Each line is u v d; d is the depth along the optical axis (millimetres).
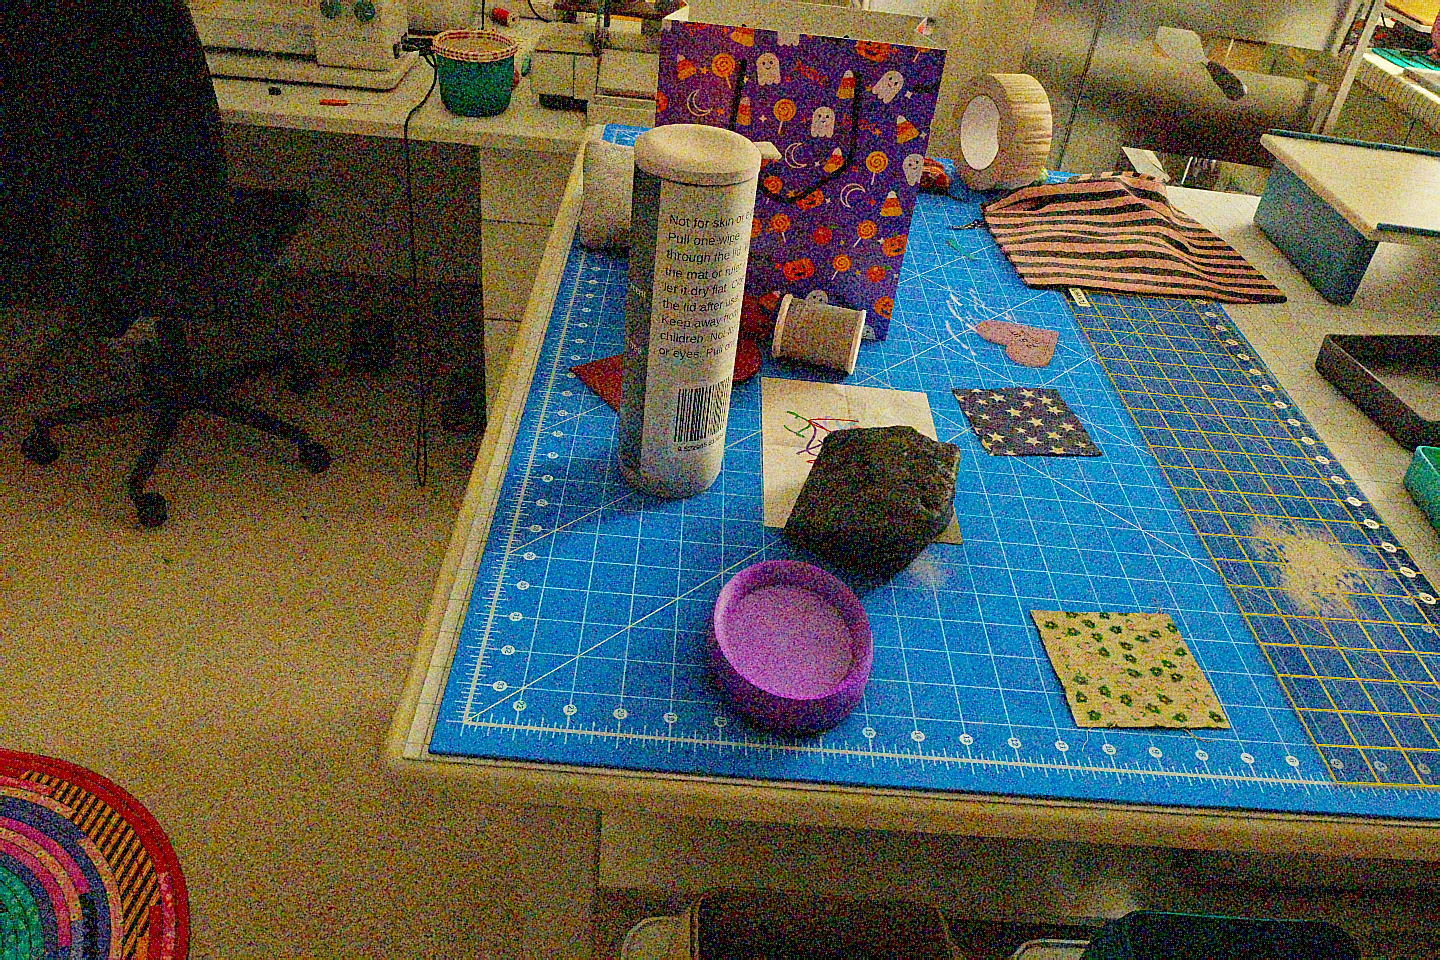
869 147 794
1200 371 901
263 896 1414
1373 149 1177
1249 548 709
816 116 781
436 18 2041
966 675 591
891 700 571
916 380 841
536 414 751
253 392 2341
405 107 1733
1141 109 1557
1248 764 558
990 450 771
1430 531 752
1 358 2193
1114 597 656
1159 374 889
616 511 675
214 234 1684
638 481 688
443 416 2284
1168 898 1318
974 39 1953
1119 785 539
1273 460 800
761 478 718
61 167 1626
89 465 2087
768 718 535
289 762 1588
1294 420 846
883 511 624
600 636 588
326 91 1761
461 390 2336
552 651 575
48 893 1373
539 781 518
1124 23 1479
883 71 761
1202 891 1330
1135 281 1015
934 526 615
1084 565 678
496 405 766
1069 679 594
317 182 2524
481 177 1777
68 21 1467
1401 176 1109
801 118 782
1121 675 601
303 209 2069
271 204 2038
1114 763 551
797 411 786
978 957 1448
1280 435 831
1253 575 687
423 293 2769
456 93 1696
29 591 1805
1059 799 533
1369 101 2135
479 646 573
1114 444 795
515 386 783
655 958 1199
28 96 1562
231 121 1672
